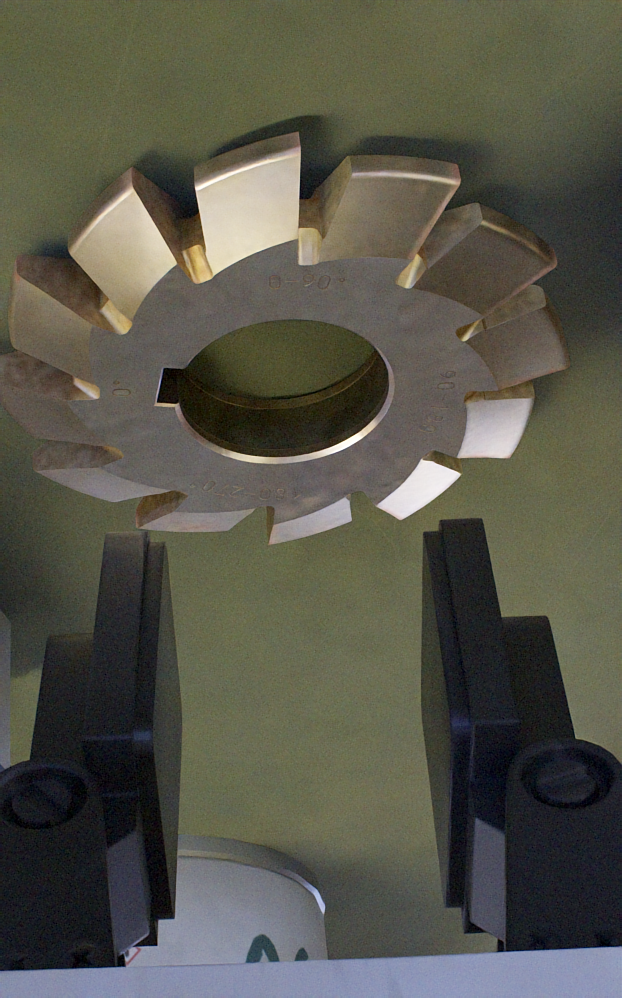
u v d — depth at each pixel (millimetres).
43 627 337
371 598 339
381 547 326
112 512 310
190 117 240
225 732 375
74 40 227
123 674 187
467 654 189
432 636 203
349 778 397
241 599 335
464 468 309
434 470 290
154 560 207
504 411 280
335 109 241
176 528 299
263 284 249
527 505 320
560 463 311
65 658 203
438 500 316
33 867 167
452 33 232
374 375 279
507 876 165
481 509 319
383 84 238
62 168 245
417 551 328
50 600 330
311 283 249
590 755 180
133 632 193
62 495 304
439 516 320
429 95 241
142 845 186
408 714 376
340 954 479
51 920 161
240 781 393
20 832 171
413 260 252
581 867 165
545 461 310
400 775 398
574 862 166
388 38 232
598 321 282
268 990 144
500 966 147
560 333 270
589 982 144
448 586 201
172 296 249
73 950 157
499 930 185
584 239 266
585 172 255
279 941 408
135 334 254
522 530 326
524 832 170
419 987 144
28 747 373
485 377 269
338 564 329
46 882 165
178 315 252
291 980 146
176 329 254
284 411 287
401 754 390
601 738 393
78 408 266
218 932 400
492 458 308
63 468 281
